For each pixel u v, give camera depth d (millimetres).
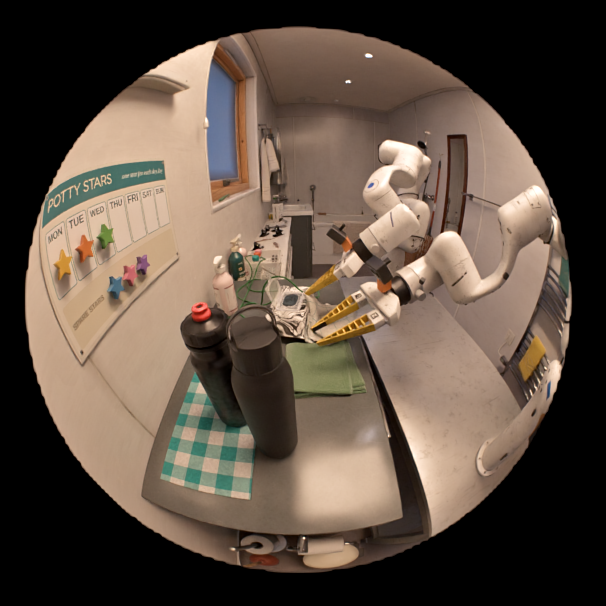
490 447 276
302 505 238
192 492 238
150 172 325
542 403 137
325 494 253
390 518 194
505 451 206
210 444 324
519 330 934
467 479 258
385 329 744
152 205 355
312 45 732
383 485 253
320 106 2414
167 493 221
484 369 531
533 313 745
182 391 424
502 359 1013
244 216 1149
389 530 429
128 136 226
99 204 210
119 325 282
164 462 274
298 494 255
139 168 288
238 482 267
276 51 838
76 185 145
